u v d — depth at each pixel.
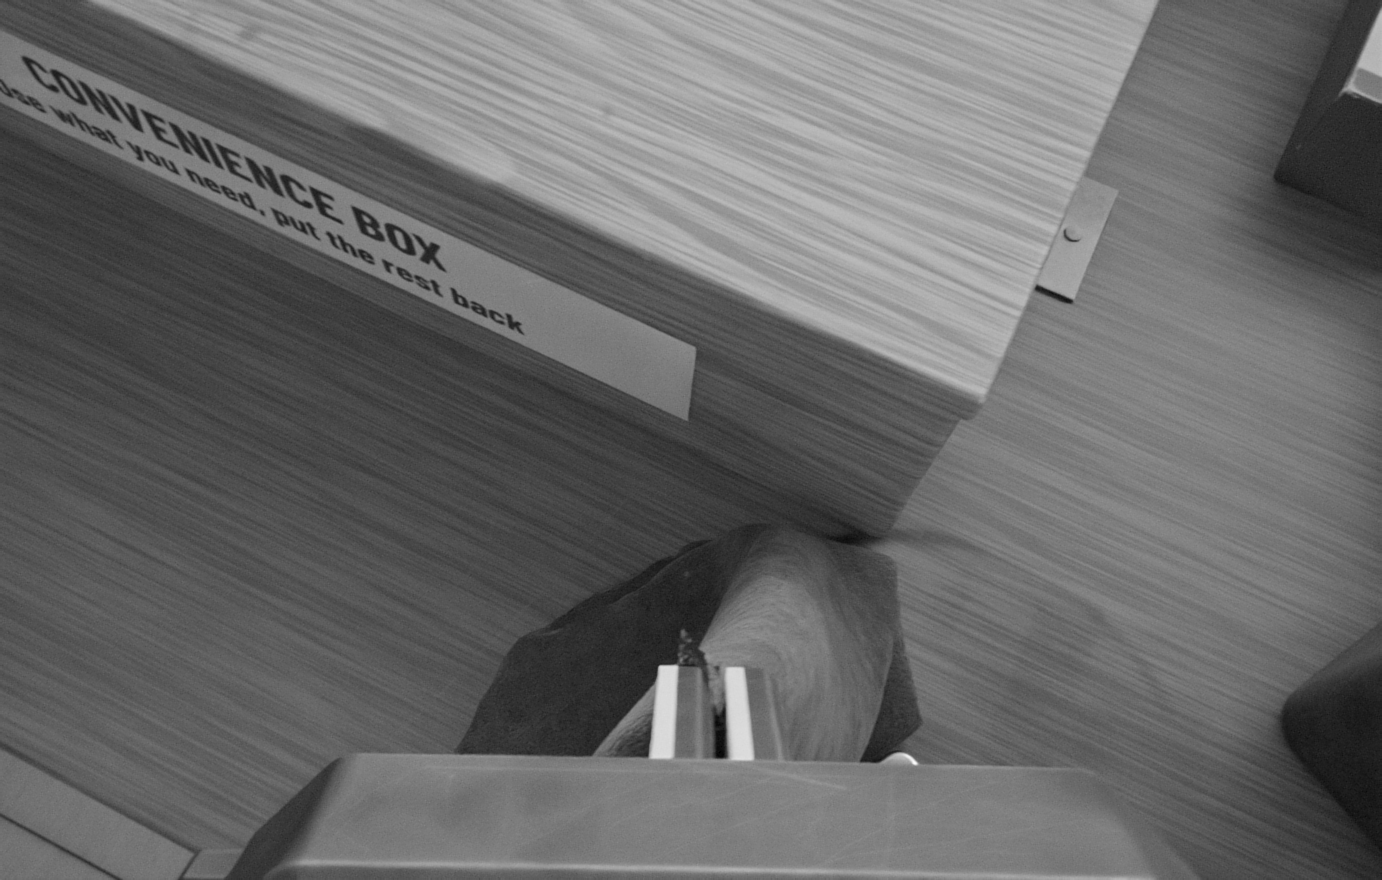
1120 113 0.457
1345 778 0.351
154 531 0.378
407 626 0.370
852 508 0.375
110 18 0.314
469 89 0.309
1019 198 0.304
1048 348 0.418
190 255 0.415
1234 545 0.394
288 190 0.360
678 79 0.313
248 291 0.411
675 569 0.367
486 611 0.373
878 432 0.323
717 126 0.308
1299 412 0.413
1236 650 0.381
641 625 0.358
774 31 0.320
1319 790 0.366
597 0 0.321
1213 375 0.417
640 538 0.385
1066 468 0.401
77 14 0.320
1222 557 0.392
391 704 0.362
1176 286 0.430
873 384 0.301
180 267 0.413
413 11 0.317
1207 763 0.367
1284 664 0.380
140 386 0.396
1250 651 0.381
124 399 0.394
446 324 0.396
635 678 0.357
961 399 0.285
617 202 0.298
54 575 0.371
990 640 0.378
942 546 0.389
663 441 0.398
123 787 0.349
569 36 0.316
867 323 0.289
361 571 0.376
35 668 0.361
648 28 0.319
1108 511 0.396
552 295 0.340
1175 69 0.466
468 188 0.305
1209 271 0.433
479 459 0.392
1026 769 0.147
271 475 0.387
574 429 0.398
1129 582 0.387
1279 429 0.410
